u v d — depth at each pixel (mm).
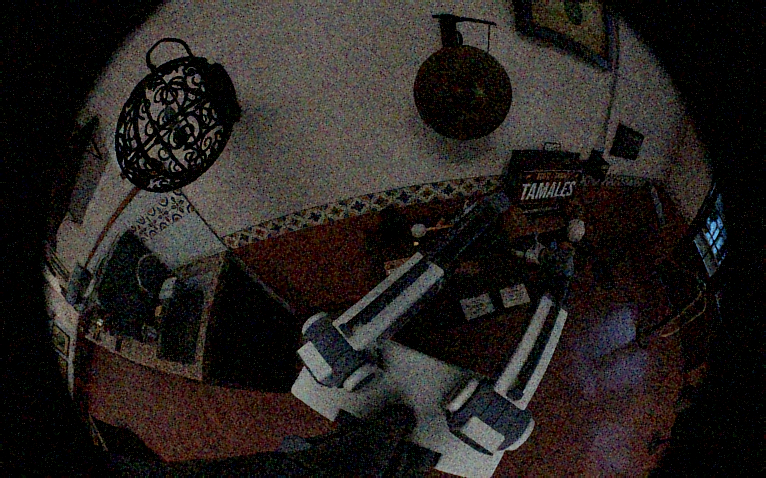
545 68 428
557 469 667
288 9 263
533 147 742
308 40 373
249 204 818
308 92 518
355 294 1561
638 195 974
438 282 496
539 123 640
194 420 1164
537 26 269
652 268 1226
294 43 370
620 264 1427
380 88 547
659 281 1108
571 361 1135
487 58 369
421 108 507
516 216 808
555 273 463
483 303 1321
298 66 438
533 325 380
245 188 751
